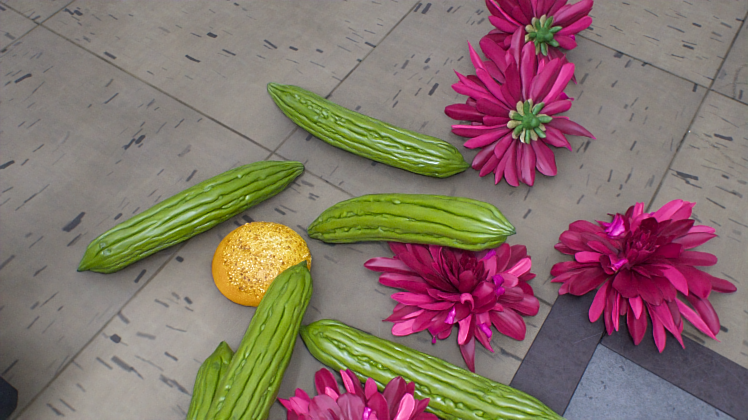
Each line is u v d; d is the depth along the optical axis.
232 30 0.690
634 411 0.473
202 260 0.534
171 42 0.678
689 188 0.587
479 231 0.415
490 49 0.554
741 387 0.483
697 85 0.660
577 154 0.606
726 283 0.499
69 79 0.645
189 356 0.489
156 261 0.533
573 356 0.494
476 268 0.480
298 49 0.676
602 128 0.625
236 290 0.495
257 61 0.665
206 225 0.529
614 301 0.489
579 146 0.611
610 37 0.697
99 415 0.463
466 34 0.695
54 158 0.590
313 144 0.606
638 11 0.722
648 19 0.715
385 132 0.568
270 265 0.494
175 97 0.635
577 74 0.665
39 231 0.546
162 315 0.507
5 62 0.656
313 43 0.682
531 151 0.572
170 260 0.534
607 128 0.625
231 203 0.532
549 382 0.482
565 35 0.652
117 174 0.581
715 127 0.628
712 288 0.496
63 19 0.694
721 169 0.600
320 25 0.697
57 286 0.518
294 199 0.570
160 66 0.658
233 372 0.428
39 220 0.553
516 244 0.550
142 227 0.509
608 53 0.683
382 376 0.455
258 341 0.440
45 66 0.654
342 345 0.463
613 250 0.515
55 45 0.671
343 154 0.600
